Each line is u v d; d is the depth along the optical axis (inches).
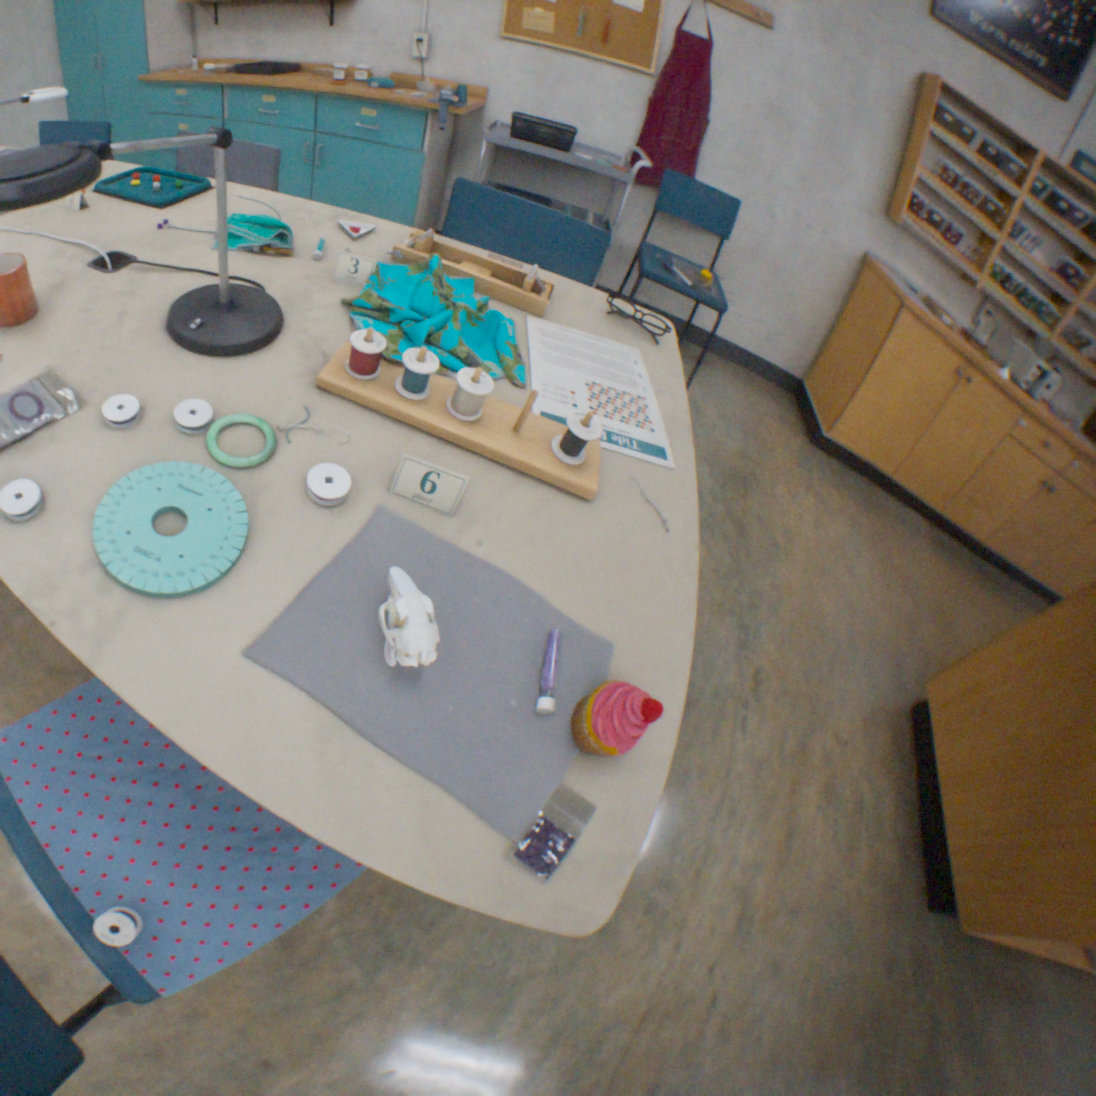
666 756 8.30
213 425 21.33
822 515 36.29
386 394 21.95
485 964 13.38
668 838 16.49
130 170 50.96
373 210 86.11
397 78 86.01
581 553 15.29
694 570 13.47
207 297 28.71
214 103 94.27
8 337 27.83
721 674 27.25
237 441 21.06
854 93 25.65
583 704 10.21
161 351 26.28
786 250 50.05
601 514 16.51
